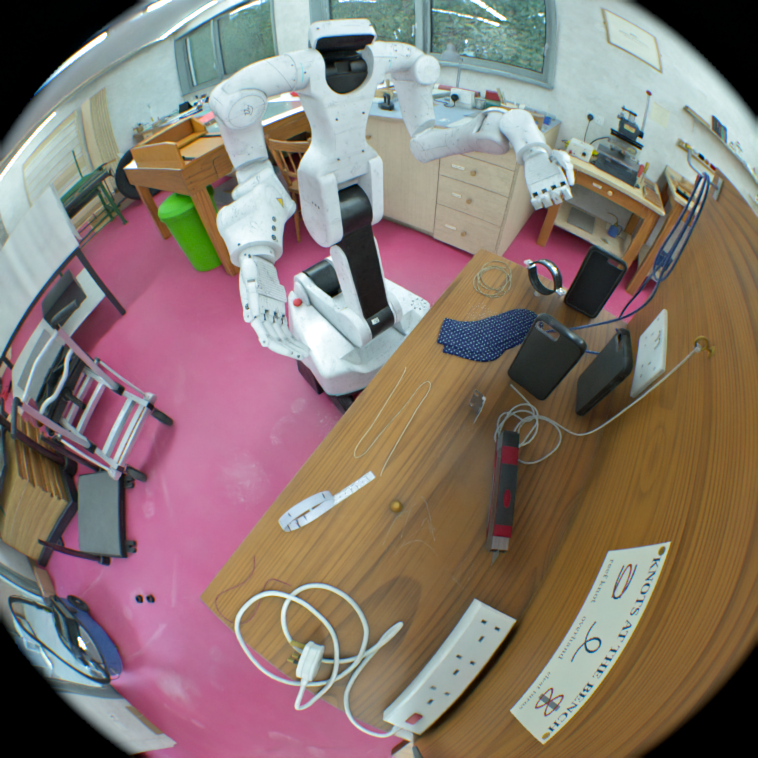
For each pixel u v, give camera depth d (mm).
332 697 298
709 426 198
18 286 891
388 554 410
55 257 1127
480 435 493
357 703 294
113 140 2591
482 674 307
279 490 1301
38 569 785
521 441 485
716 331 230
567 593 291
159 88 2655
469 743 172
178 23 1035
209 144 1333
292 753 627
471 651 309
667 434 276
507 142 537
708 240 277
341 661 326
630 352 369
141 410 1255
